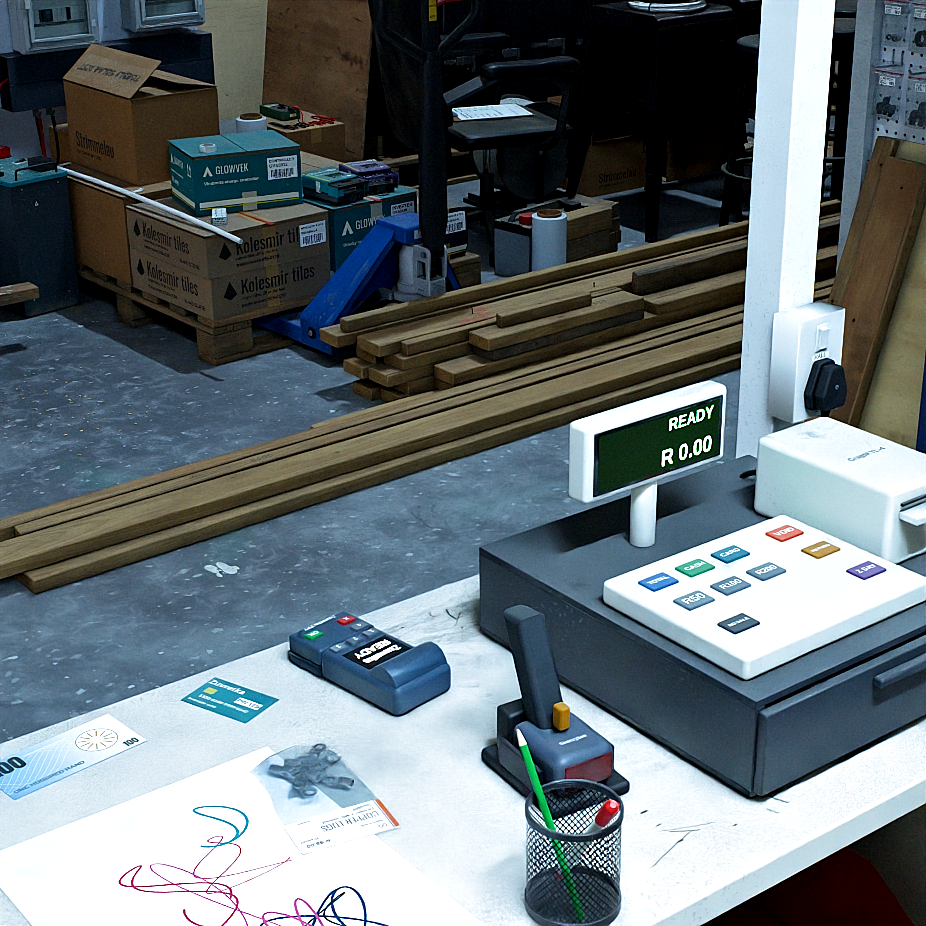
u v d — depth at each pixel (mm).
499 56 6715
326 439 4647
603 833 1393
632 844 1540
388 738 1705
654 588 1695
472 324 5168
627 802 1600
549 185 7156
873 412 3752
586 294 5306
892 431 3712
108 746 1695
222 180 5460
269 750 1685
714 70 6686
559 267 5570
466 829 1563
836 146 6749
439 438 4697
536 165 7057
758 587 1701
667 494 1974
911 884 2100
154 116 5696
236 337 5433
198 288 5387
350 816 1578
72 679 3638
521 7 7495
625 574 1729
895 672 1640
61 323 5816
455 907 1459
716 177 7592
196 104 5784
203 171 5424
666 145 7845
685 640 1637
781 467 1869
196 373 5354
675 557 1764
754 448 2174
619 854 1426
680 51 6487
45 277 5869
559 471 4625
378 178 5707
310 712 1751
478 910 1456
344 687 1786
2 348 5587
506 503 4438
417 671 1747
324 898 1472
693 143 7552
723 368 5300
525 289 5484
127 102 5647
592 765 1581
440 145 5171
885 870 2130
